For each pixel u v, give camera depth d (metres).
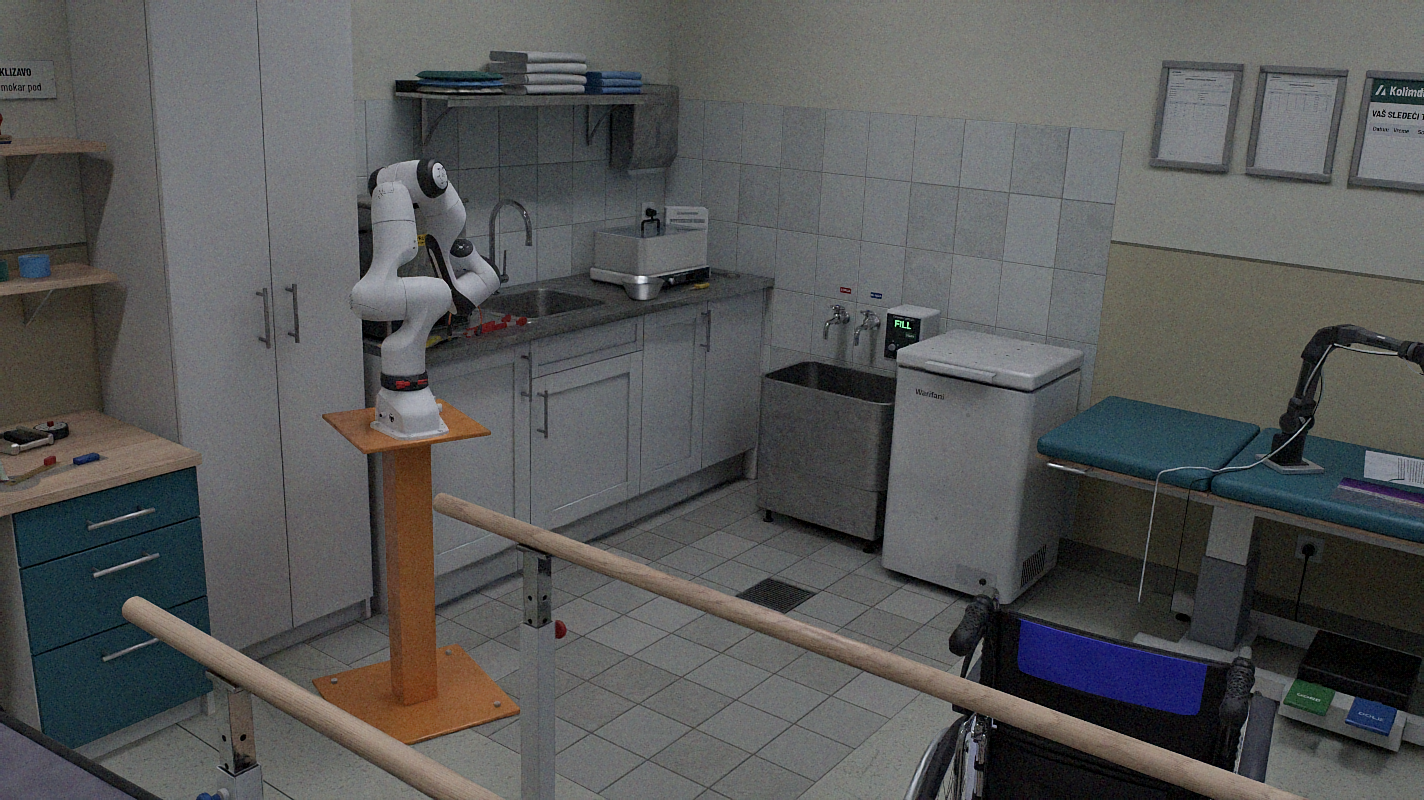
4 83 3.015
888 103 4.558
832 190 4.774
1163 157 3.990
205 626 3.167
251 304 3.260
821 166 4.782
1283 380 3.906
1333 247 3.739
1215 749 1.948
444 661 3.573
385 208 3.030
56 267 3.172
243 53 3.095
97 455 2.955
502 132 4.438
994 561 4.035
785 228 4.941
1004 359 4.009
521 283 4.673
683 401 4.732
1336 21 3.609
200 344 3.159
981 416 3.958
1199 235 3.976
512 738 3.215
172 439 3.198
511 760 3.115
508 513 4.042
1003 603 4.050
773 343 5.091
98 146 3.026
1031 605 4.146
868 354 4.824
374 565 3.854
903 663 1.858
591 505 4.381
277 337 3.348
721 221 5.128
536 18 4.468
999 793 2.213
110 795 1.193
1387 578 3.832
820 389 4.906
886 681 3.598
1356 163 3.640
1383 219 3.640
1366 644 3.664
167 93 2.951
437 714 3.289
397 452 3.120
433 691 3.361
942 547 4.144
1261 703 2.209
